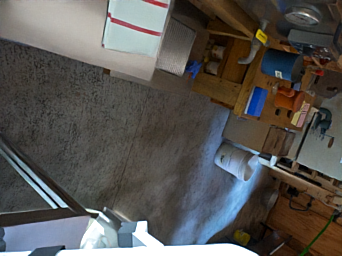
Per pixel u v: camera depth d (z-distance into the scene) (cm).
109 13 55.2
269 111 134.8
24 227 63.8
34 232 66.2
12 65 130.5
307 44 82.5
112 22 55.8
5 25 43.3
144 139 215.1
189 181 287.0
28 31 46.0
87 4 51.7
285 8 71.0
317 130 296.1
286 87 135.6
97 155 186.2
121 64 61.8
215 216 367.4
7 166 144.6
